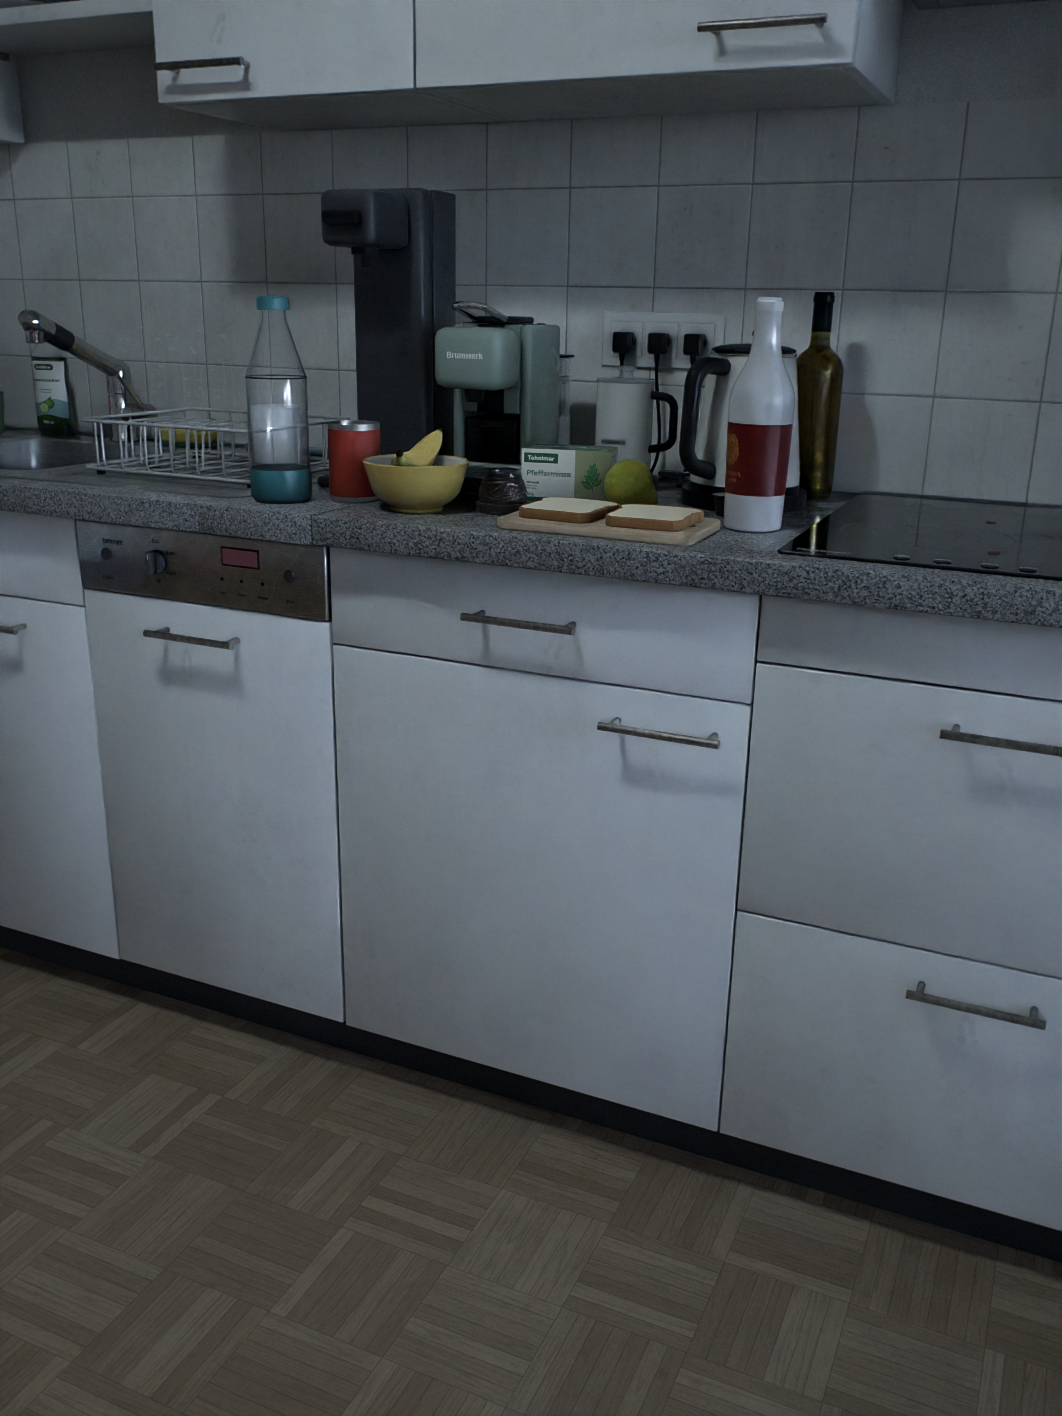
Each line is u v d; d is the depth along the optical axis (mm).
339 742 1754
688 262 1926
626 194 1936
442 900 1757
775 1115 1627
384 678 1690
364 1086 1923
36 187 2404
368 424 1700
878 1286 1548
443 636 1632
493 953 1746
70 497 1784
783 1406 1376
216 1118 1841
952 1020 1485
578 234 1986
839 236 1824
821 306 1765
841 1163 1606
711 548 1449
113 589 1844
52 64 2316
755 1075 1622
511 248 2039
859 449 1899
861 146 1778
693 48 1533
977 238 1750
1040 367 1763
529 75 1626
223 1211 1653
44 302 2475
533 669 1589
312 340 2244
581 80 1613
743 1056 1622
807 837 1497
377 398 1915
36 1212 1645
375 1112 1862
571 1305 1509
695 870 1573
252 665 1780
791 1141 1628
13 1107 1857
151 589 1814
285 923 1896
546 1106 1874
